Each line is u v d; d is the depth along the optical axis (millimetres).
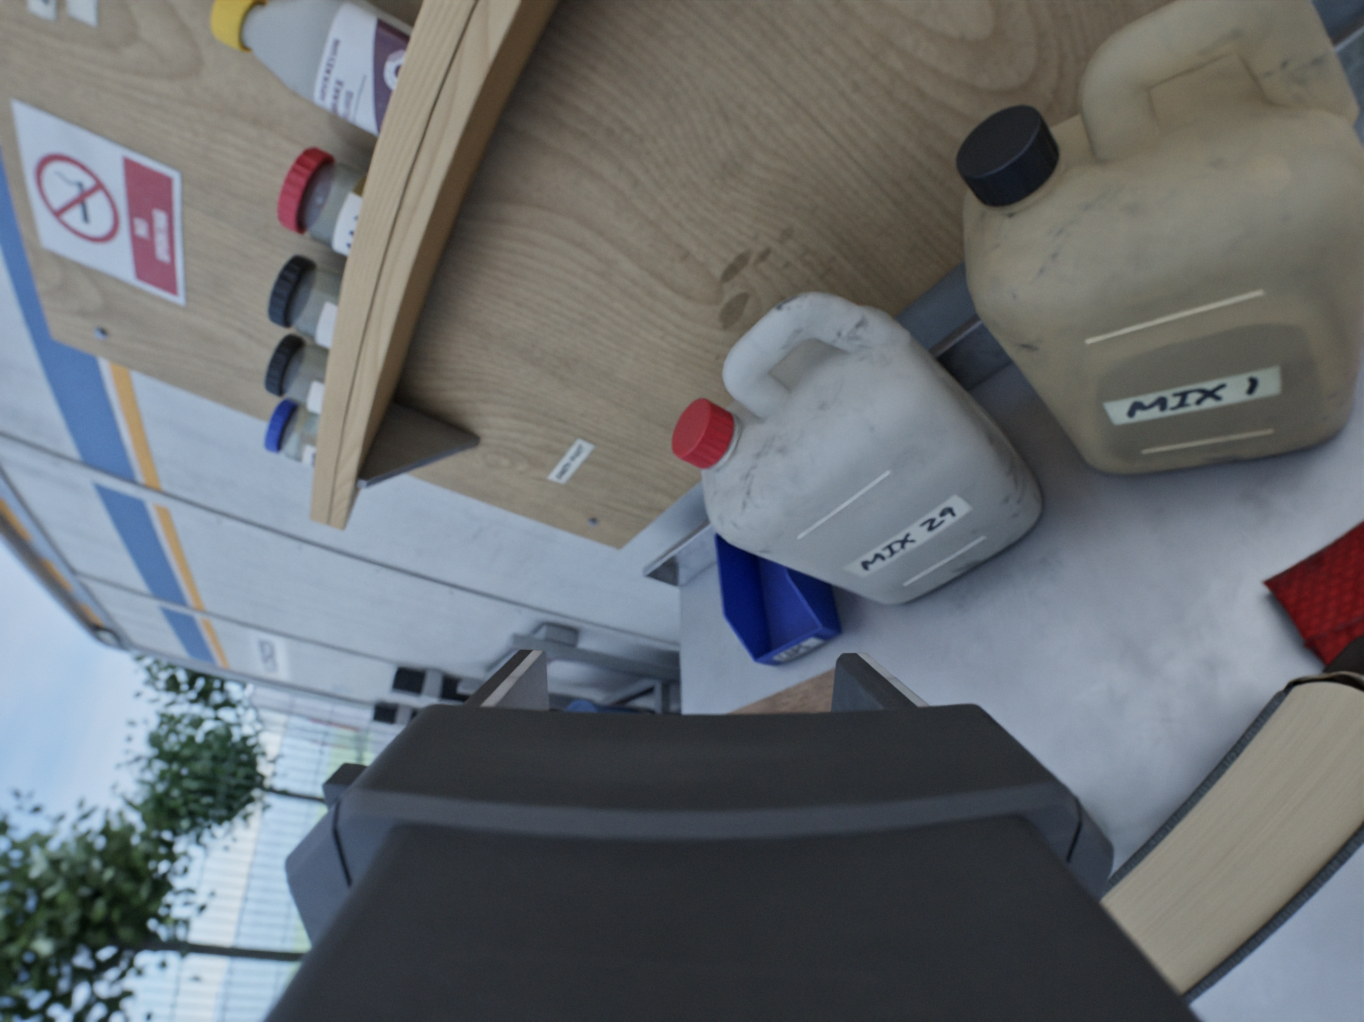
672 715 74
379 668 1395
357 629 1143
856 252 410
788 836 52
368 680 1501
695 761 62
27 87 206
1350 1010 135
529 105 303
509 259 400
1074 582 351
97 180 275
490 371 497
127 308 373
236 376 463
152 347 414
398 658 1317
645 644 1230
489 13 175
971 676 395
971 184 212
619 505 700
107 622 1107
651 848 50
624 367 506
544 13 233
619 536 764
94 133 248
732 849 50
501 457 606
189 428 565
